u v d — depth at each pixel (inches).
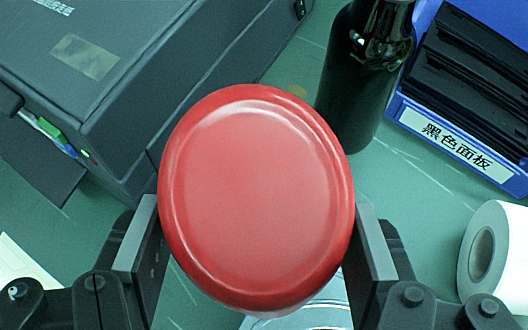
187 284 12.36
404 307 3.22
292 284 4.02
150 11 8.32
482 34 15.65
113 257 3.92
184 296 12.21
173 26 8.19
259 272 4.07
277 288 4.02
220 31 10.05
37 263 12.36
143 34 8.04
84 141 7.68
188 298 12.19
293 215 4.17
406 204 13.56
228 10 9.79
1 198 13.25
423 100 14.85
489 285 9.97
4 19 8.40
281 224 4.15
